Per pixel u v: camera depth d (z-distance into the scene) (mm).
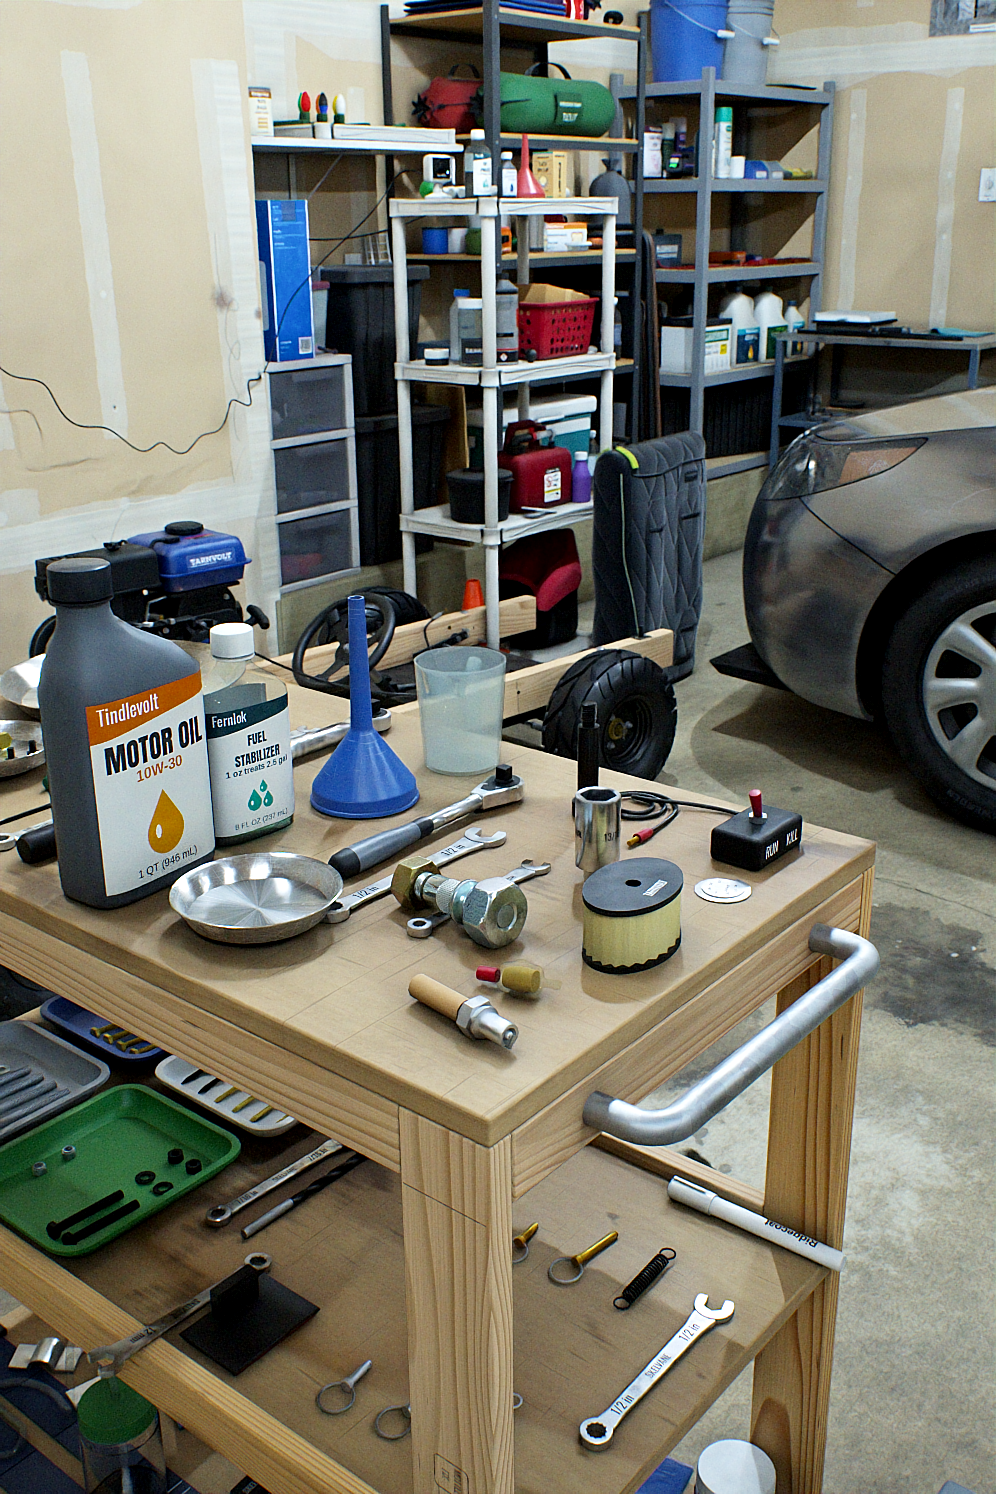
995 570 2982
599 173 5364
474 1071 781
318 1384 1039
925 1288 1844
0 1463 1398
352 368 4149
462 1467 836
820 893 999
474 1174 758
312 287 3960
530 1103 767
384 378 4211
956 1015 2463
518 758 1225
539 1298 1118
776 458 5777
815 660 3324
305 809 1126
